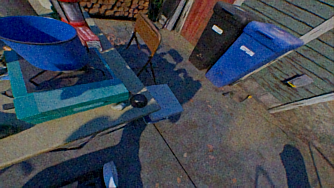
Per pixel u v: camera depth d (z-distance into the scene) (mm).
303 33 1172
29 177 701
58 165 767
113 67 527
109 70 420
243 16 1053
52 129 325
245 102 1735
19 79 314
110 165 722
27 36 303
